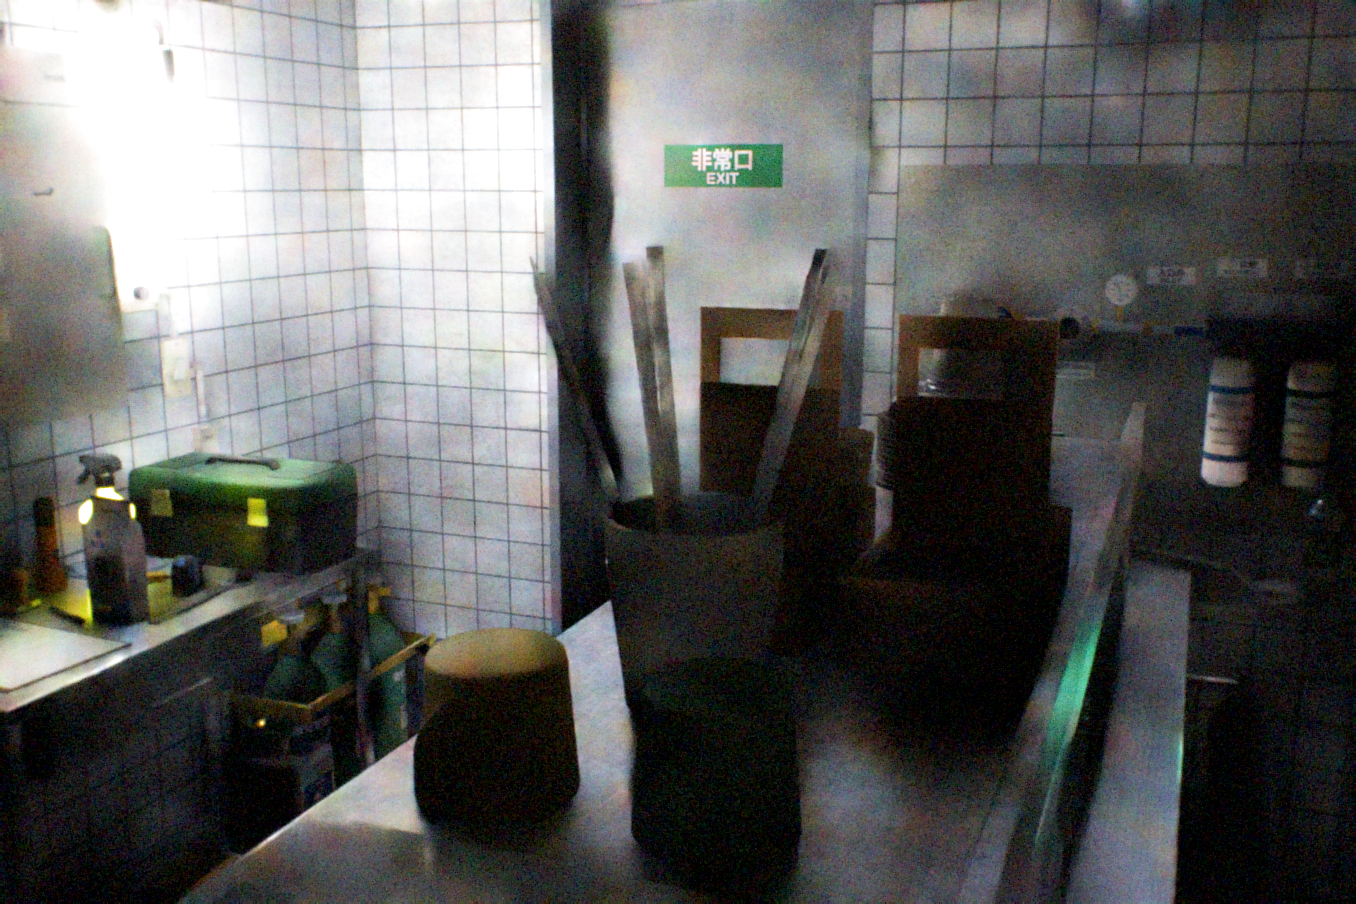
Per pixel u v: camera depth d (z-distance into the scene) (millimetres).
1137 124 2639
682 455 3320
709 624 613
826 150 3038
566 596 3365
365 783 575
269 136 2981
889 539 774
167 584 2447
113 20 2471
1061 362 2764
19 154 2191
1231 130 2580
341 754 3172
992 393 1286
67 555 2535
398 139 3261
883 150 2832
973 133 2758
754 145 3098
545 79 3081
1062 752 624
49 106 2240
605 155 3240
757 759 502
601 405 3376
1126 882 745
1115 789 859
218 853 2660
